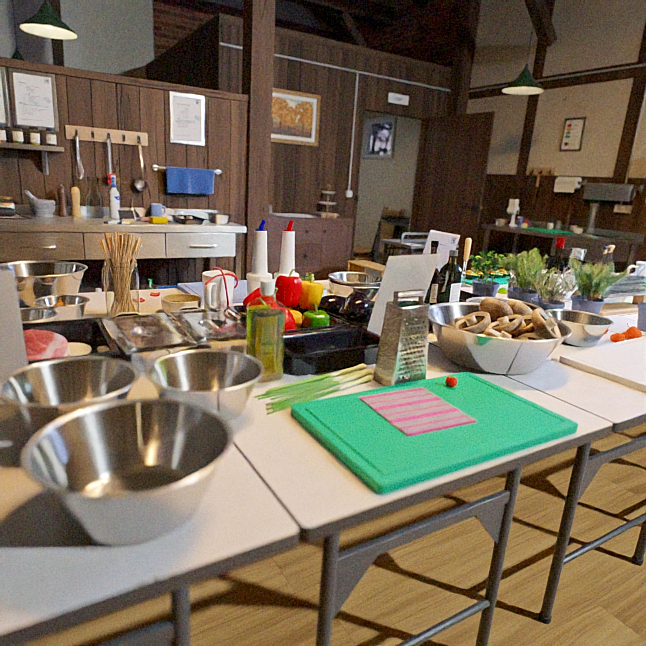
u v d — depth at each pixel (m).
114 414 0.818
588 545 1.516
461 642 1.404
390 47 7.465
